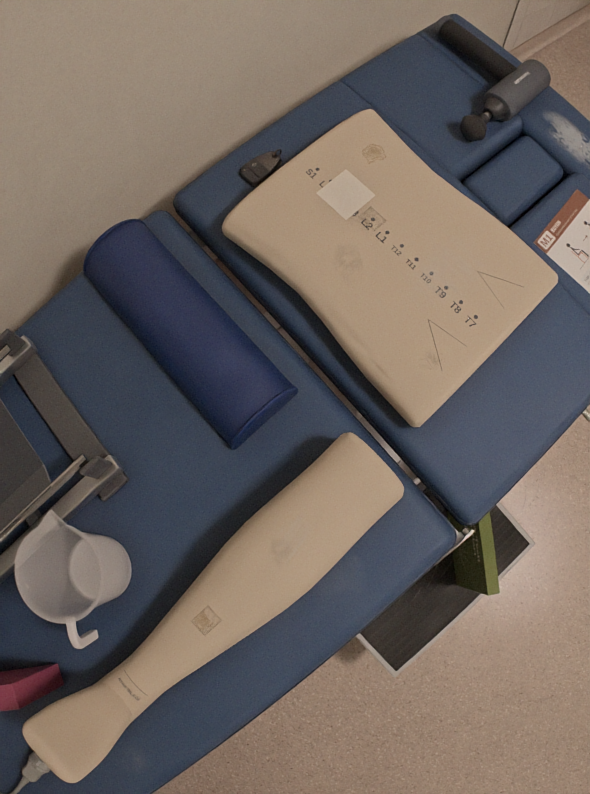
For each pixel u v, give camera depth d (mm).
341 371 881
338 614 810
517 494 1449
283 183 865
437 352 814
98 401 876
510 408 864
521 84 917
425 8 1154
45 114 733
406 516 836
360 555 826
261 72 1002
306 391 874
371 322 827
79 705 651
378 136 888
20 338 836
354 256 844
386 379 821
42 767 730
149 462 856
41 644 802
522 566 1412
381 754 1322
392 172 872
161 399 875
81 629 807
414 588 1197
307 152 875
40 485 769
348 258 844
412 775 1307
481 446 854
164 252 886
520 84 917
